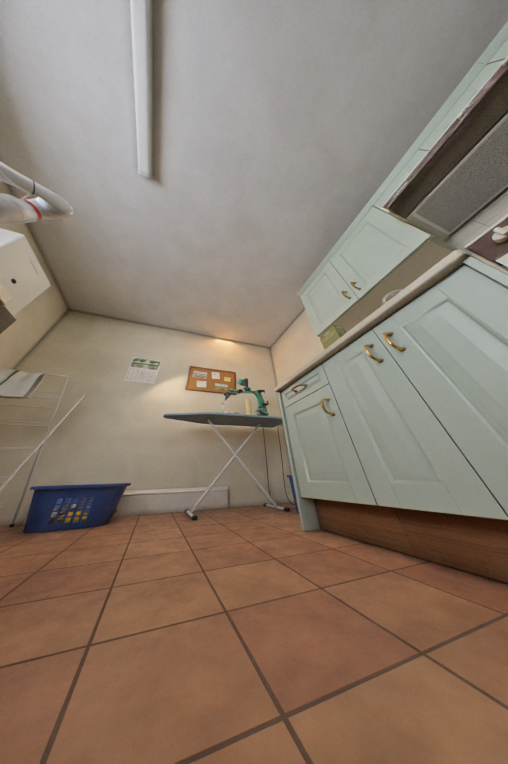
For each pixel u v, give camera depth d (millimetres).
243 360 2714
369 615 332
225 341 2838
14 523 1137
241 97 1046
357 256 1302
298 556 585
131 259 1792
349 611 344
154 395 1976
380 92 1044
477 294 495
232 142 1185
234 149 1210
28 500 1259
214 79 996
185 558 597
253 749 173
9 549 734
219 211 1489
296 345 2383
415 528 562
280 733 183
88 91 1016
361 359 778
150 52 916
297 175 1323
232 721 194
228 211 1491
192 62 954
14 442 1411
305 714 197
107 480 1447
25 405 1570
